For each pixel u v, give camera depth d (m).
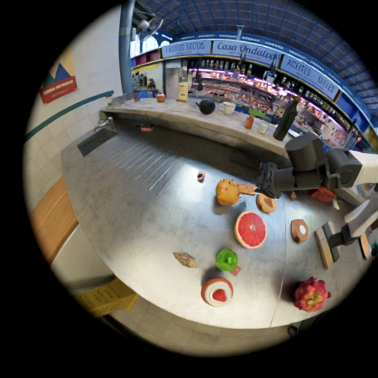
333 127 2.813
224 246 0.234
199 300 0.121
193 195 0.338
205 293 0.112
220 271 0.183
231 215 0.305
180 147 0.526
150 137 0.570
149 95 3.942
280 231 0.271
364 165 0.051
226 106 0.490
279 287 0.135
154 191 0.322
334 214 0.314
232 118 0.490
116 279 0.360
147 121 0.715
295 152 0.135
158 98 0.587
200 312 0.096
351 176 0.072
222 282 0.133
